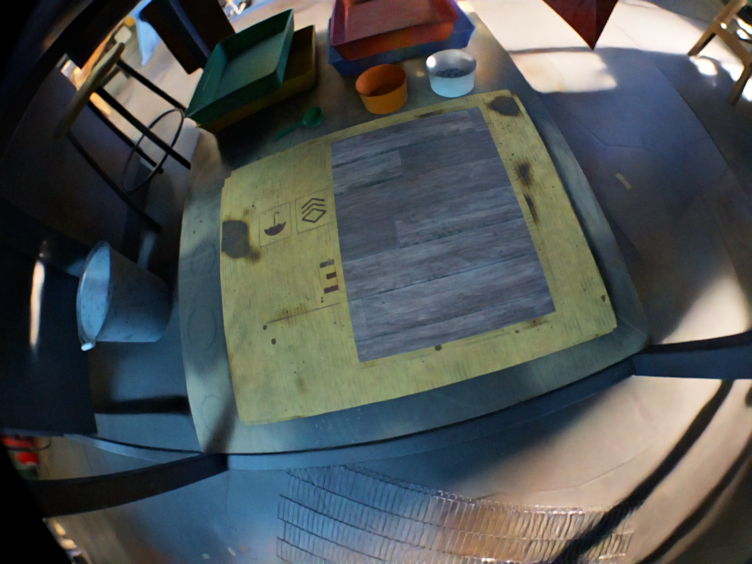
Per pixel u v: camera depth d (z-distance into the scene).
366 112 0.547
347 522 0.460
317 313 0.408
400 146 0.486
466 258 0.423
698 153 0.724
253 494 0.467
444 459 0.511
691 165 0.708
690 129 0.754
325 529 0.450
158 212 0.716
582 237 0.433
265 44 0.581
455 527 0.459
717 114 0.788
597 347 0.402
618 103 0.778
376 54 0.549
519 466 0.501
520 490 0.483
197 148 0.556
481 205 0.447
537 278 0.411
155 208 0.723
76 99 0.240
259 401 0.366
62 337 0.356
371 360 0.383
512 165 0.474
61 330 0.358
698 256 0.622
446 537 0.451
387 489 0.490
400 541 0.447
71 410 0.295
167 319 0.594
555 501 0.470
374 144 0.490
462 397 0.388
